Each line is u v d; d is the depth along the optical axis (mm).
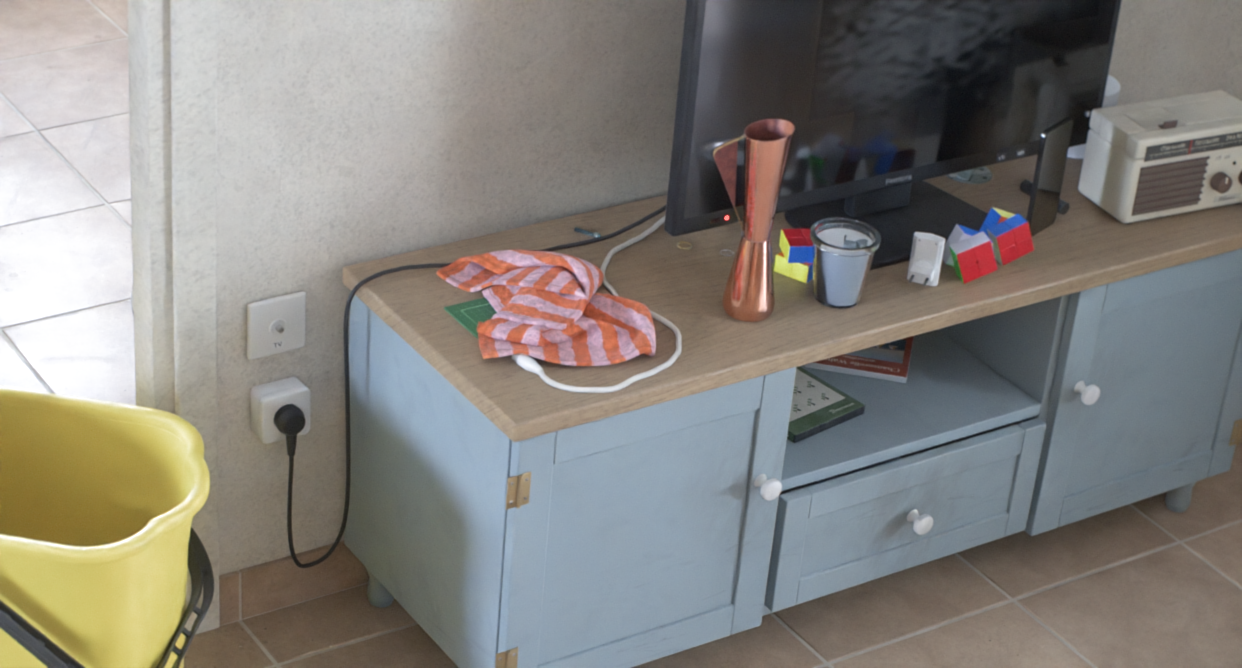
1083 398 3495
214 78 3022
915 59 3319
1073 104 3527
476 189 3338
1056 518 3647
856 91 3293
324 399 3386
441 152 3276
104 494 3194
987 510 3560
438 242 3351
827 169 3338
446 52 3198
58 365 4026
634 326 3157
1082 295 3419
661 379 3085
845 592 3647
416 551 3322
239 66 3047
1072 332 3450
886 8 3245
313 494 3462
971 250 3313
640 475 3152
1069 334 3455
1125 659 3554
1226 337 3655
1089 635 3597
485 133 3298
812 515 3355
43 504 3218
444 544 3245
